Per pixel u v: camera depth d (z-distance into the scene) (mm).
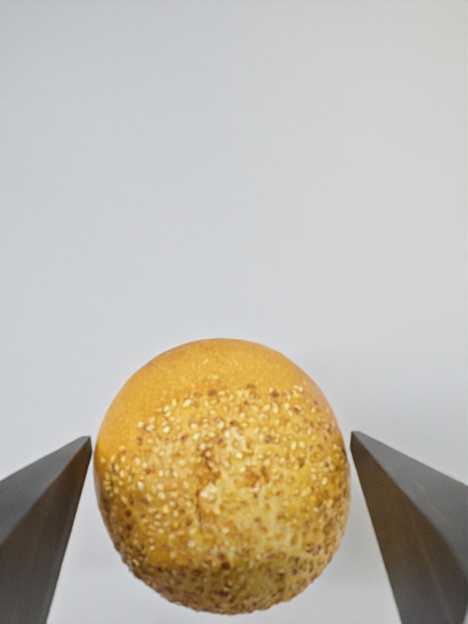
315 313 261
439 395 243
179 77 323
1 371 260
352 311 261
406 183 286
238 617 215
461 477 230
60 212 292
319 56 322
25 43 341
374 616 213
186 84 320
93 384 255
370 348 253
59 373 258
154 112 314
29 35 343
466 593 68
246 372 117
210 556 106
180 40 334
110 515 115
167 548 107
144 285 273
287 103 311
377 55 320
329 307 262
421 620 84
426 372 247
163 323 264
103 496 117
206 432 108
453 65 314
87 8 349
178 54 330
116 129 311
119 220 288
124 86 323
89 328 266
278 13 338
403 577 92
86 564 226
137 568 115
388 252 271
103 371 257
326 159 294
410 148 294
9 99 324
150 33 338
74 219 290
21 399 254
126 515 111
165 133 308
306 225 280
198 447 107
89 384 255
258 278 270
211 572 107
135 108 316
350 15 333
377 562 220
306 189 288
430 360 249
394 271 267
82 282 275
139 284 273
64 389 255
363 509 227
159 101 317
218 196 290
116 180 298
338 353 253
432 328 255
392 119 302
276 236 279
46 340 265
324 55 322
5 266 282
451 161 289
